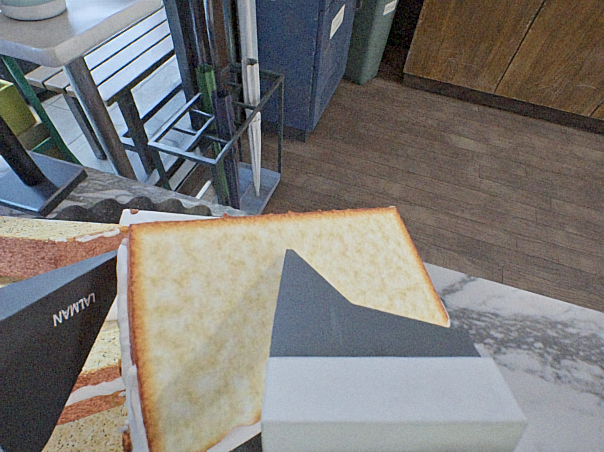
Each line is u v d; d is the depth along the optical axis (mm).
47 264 184
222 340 96
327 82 1644
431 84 2108
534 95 1924
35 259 184
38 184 318
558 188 1680
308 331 65
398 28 2395
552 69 1804
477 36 1801
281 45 1389
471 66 1916
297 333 64
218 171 910
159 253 97
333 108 1943
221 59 1391
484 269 1354
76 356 90
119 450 174
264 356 101
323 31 1304
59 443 174
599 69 1739
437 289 298
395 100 2043
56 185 320
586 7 1579
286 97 1564
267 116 1678
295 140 1745
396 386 52
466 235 1452
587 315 294
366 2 1766
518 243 1448
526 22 1691
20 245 182
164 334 89
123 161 616
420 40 1901
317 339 63
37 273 185
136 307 89
